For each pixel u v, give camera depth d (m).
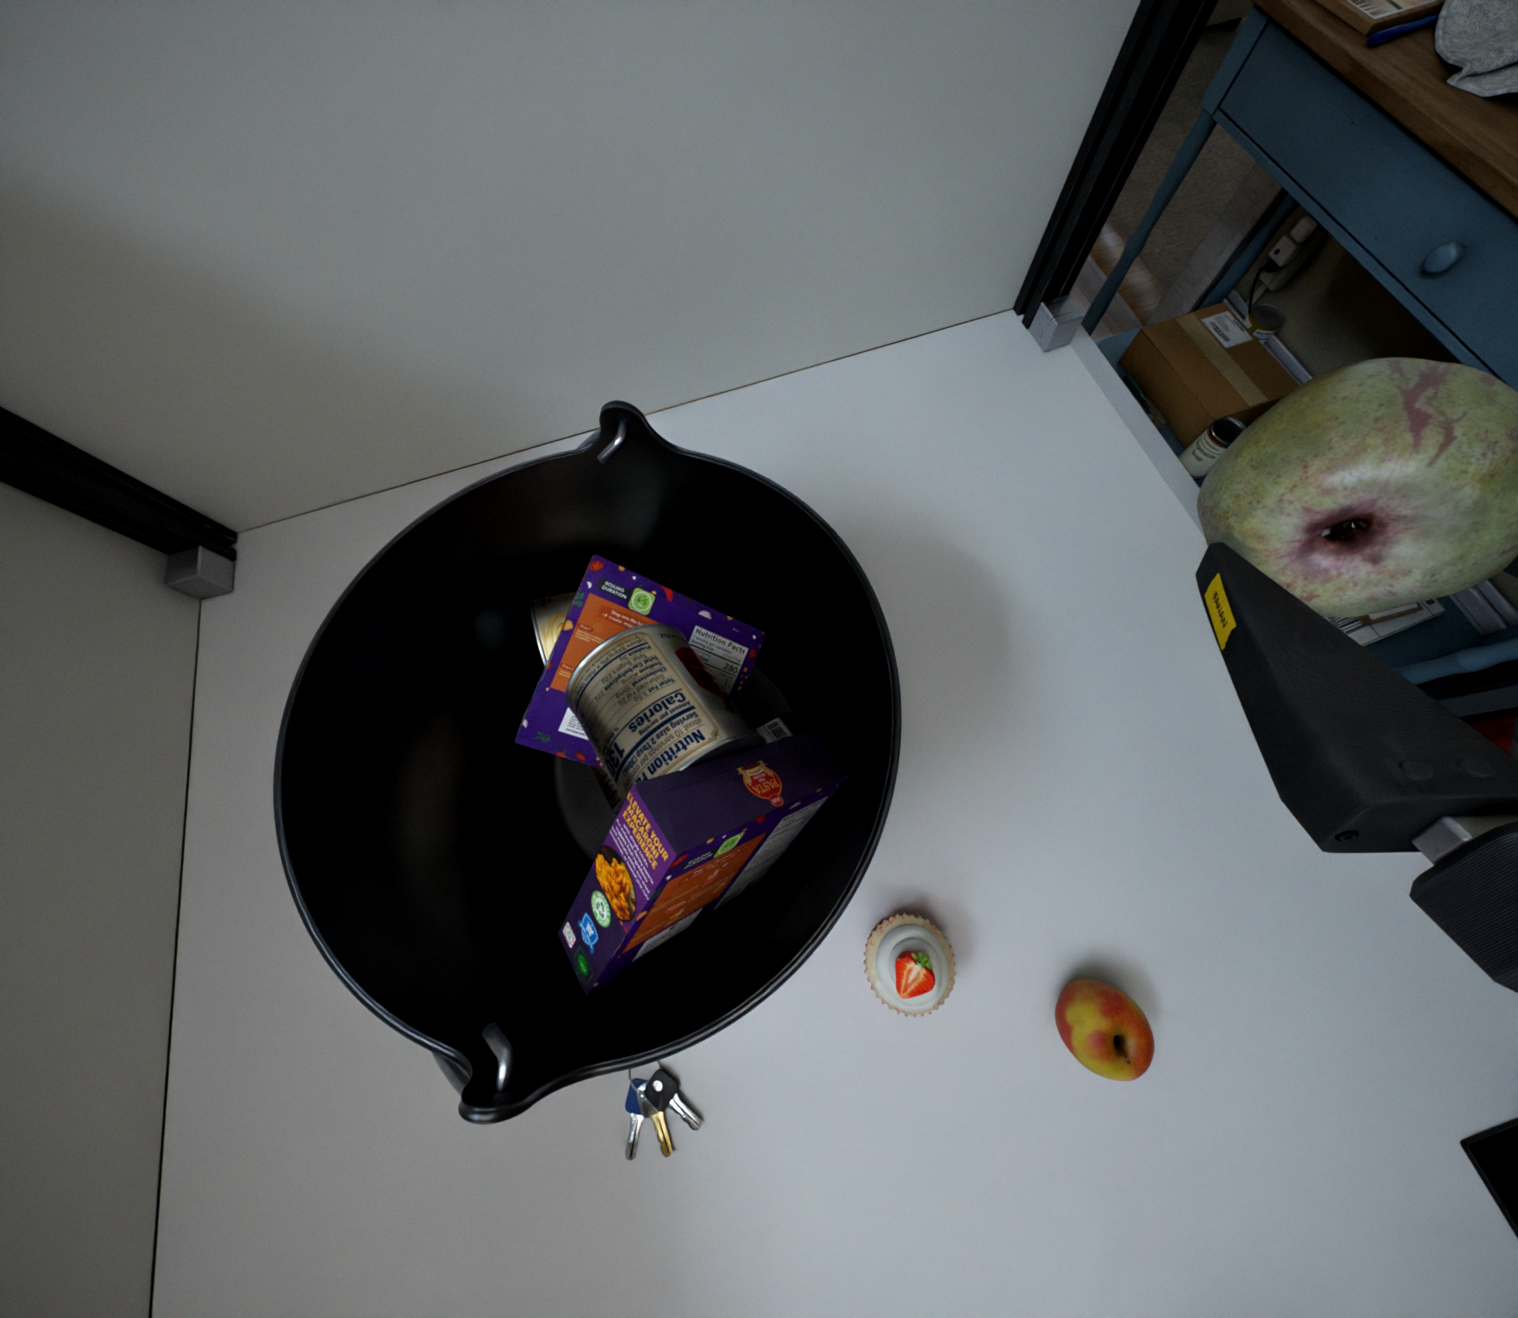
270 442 0.506
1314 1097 0.374
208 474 0.516
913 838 0.445
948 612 0.511
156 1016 0.421
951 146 0.453
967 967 0.411
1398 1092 0.372
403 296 0.429
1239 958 0.404
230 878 0.464
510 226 0.409
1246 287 1.306
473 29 0.314
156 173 0.328
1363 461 0.134
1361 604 0.149
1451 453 0.125
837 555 0.291
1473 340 0.683
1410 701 0.108
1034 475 0.557
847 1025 0.403
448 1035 0.226
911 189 0.475
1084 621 0.500
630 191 0.412
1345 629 1.032
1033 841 0.439
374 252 0.397
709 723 0.249
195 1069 0.417
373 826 0.293
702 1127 0.387
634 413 0.292
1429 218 0.689
